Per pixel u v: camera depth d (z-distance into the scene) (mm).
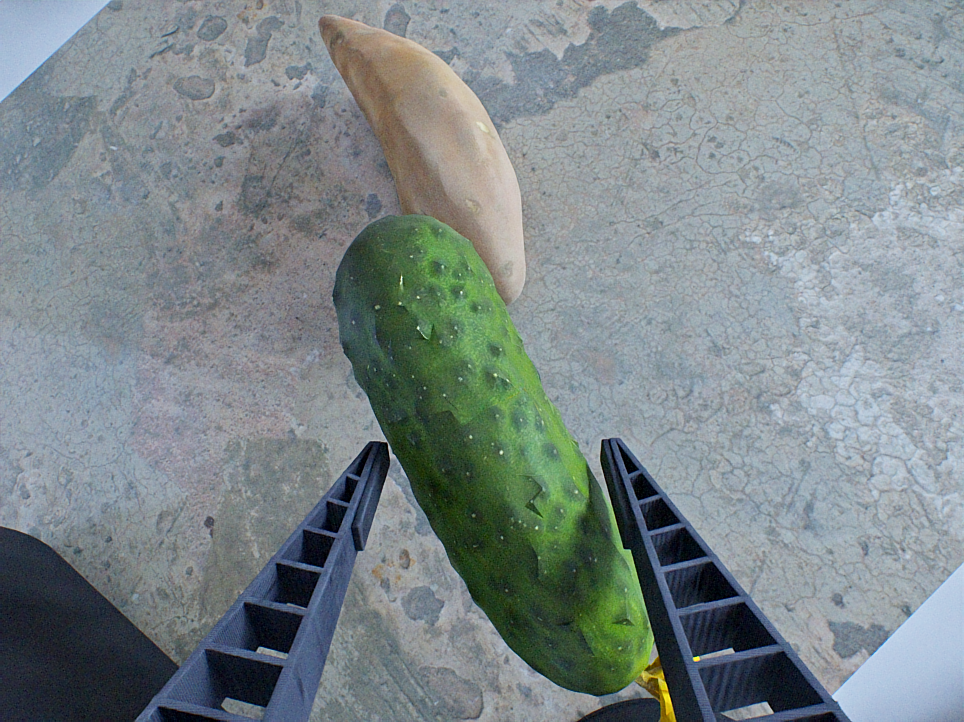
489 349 132
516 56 297
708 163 261
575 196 271
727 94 268
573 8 297
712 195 257
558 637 121
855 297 234
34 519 287
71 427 297
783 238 246
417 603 239
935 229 234
